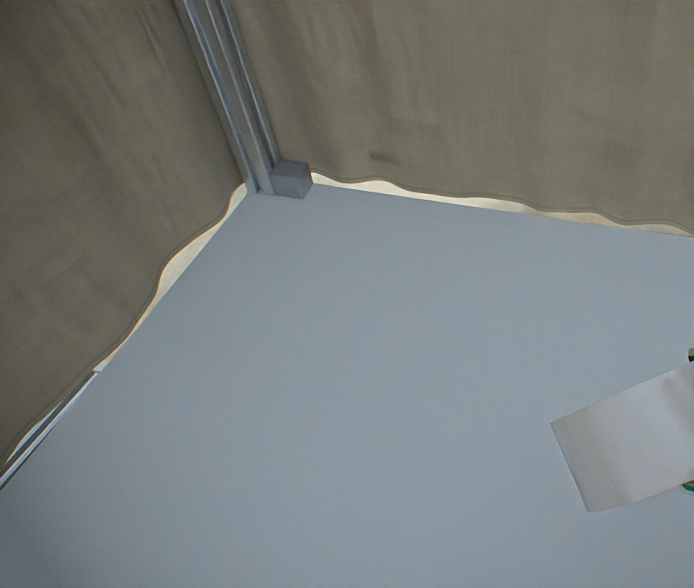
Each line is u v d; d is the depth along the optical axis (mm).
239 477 567
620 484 308
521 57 680
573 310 696
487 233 788
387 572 508
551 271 739
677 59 640
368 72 745
